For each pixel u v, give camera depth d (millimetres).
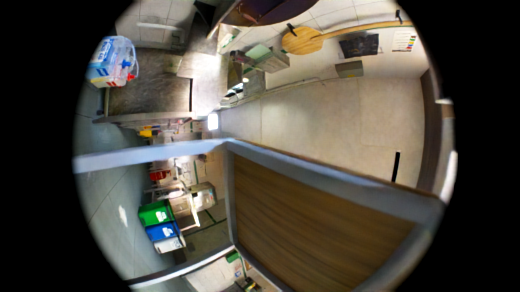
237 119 3762
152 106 682
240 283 2255
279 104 2584
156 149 175
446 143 59
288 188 203
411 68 645
